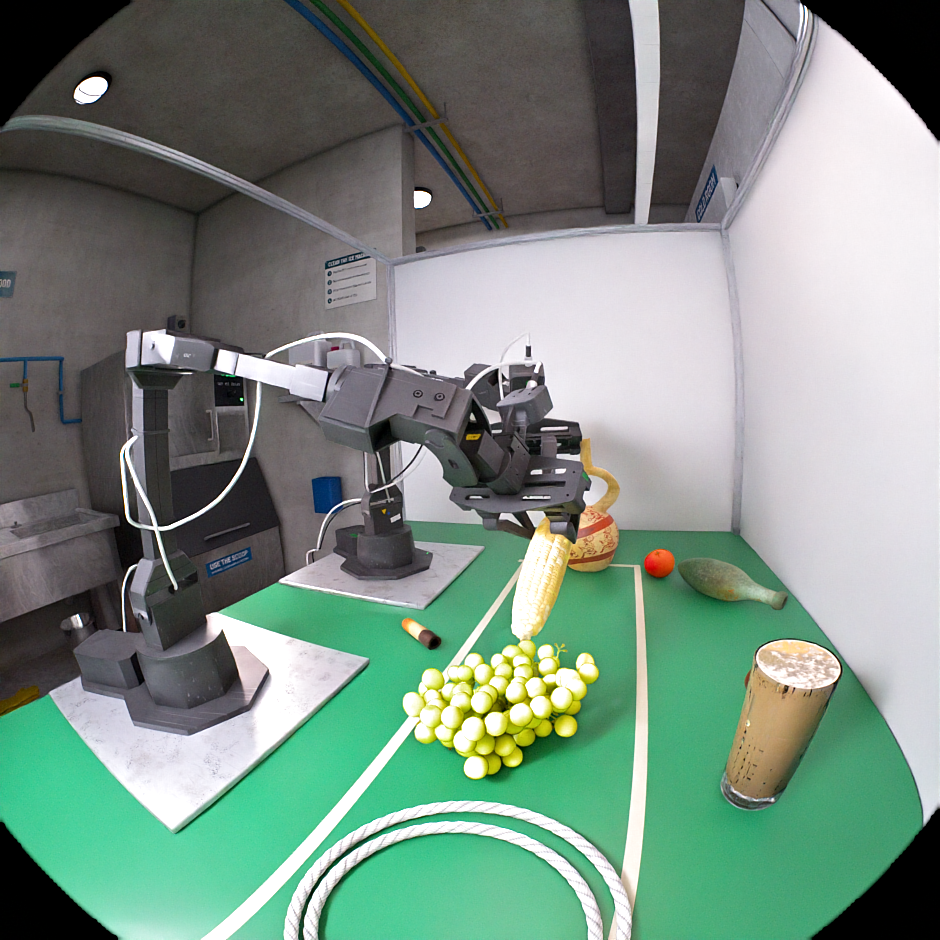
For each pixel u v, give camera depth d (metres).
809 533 0.578
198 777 0.295
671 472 1.083
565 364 1.142
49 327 1.363
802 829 0.189
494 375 0.693
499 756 0.349
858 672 0.354
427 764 0.361
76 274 1.452
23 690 0.940
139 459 0.384
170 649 0.398
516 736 0.373
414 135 1.766
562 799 0.304
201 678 0.406
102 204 1.476
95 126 0.321
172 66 0.829
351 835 0.259
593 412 1.136
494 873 0.231
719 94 1.186
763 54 0.509
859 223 0.316
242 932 0.143
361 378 0.341
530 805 0.301
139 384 0.361
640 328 1.054
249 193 0.699
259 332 2.086
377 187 1.745
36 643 1.261
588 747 0.369
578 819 0.278
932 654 0.209
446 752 0.379
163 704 0.384
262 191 0.719
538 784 0.326
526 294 1.148
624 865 0.220
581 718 0.417
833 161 0.318
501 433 0.408
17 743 0.227
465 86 1.385
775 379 0.733
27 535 1.225
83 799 0.212
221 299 2.159
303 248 1.923
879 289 0.316
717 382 1.002
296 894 0.191
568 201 2.560
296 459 2.111
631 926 0.157
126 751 0.300
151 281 1.946
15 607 0.923
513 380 0.541
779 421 0.726
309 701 0.447
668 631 0.583
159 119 1.136
